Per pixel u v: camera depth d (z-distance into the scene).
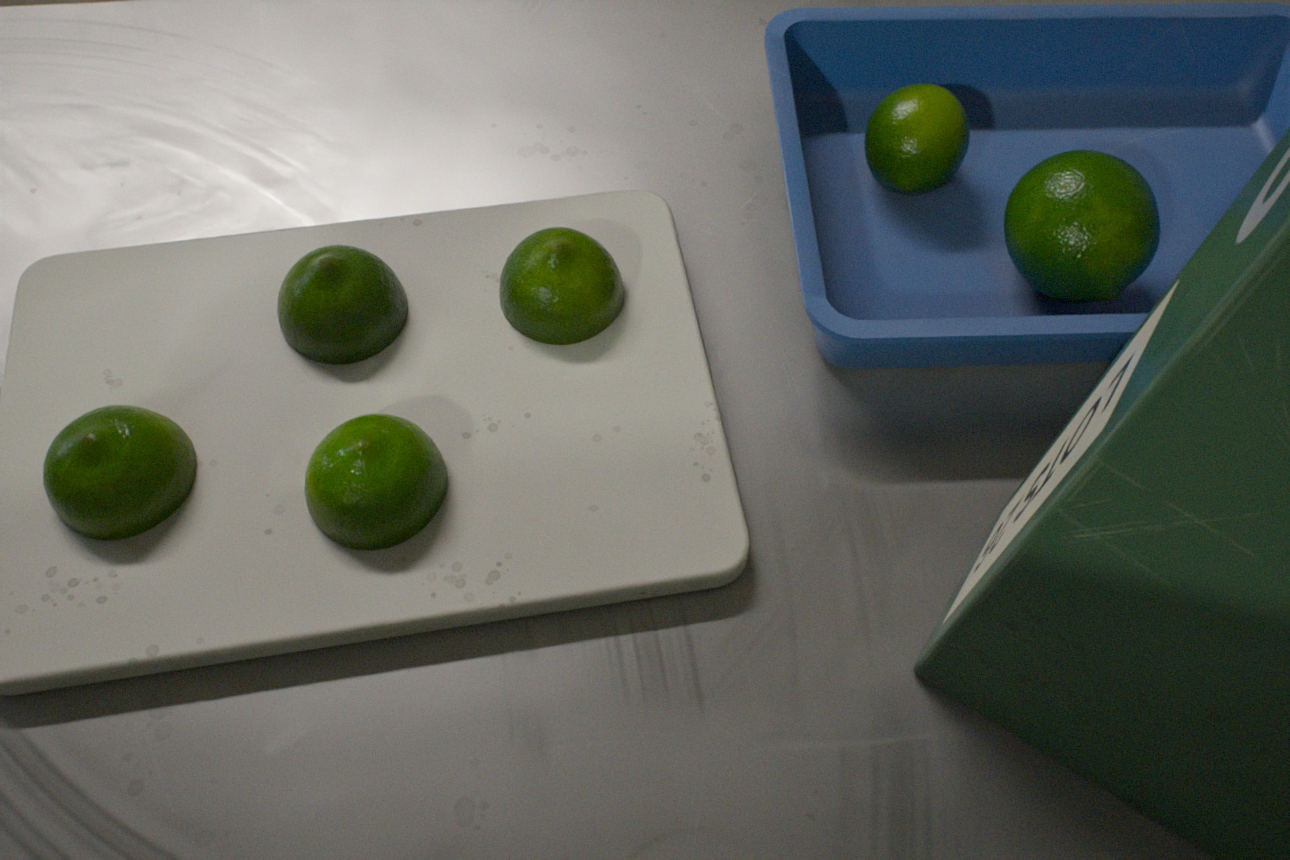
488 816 0.351
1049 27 0.493
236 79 0.520
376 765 0.358
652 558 0.383
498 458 0.402
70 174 0.486
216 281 0.441
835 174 0.492
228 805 0.351
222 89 0.516
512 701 0.370
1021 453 0.425
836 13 0.487
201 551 0.381
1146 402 0.212
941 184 0.469
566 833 0.349
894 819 0.354
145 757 0.358
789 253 0.473
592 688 0.373
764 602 0.391
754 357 0.445
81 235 0.469
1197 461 0.215
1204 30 0.498
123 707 0.366
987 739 0.368
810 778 0.360
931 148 0.452
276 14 0.544
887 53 0.500
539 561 0.382
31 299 0.434
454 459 0.402
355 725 0.365
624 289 0.444
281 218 0.476
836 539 0.404
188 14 0.542
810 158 0.497
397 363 0.423
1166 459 0.220
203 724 0.364
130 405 0.395
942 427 0.430
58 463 0.370
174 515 0.387
